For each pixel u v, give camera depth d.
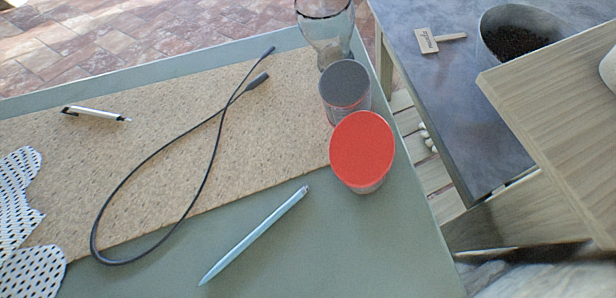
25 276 0.247
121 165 0.324
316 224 0.285
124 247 0.268
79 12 1.855
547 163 0.213
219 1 1.986
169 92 0.405
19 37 1.657
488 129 0.436
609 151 0.218
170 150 0.339
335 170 0.248
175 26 1.764
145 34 1.700
